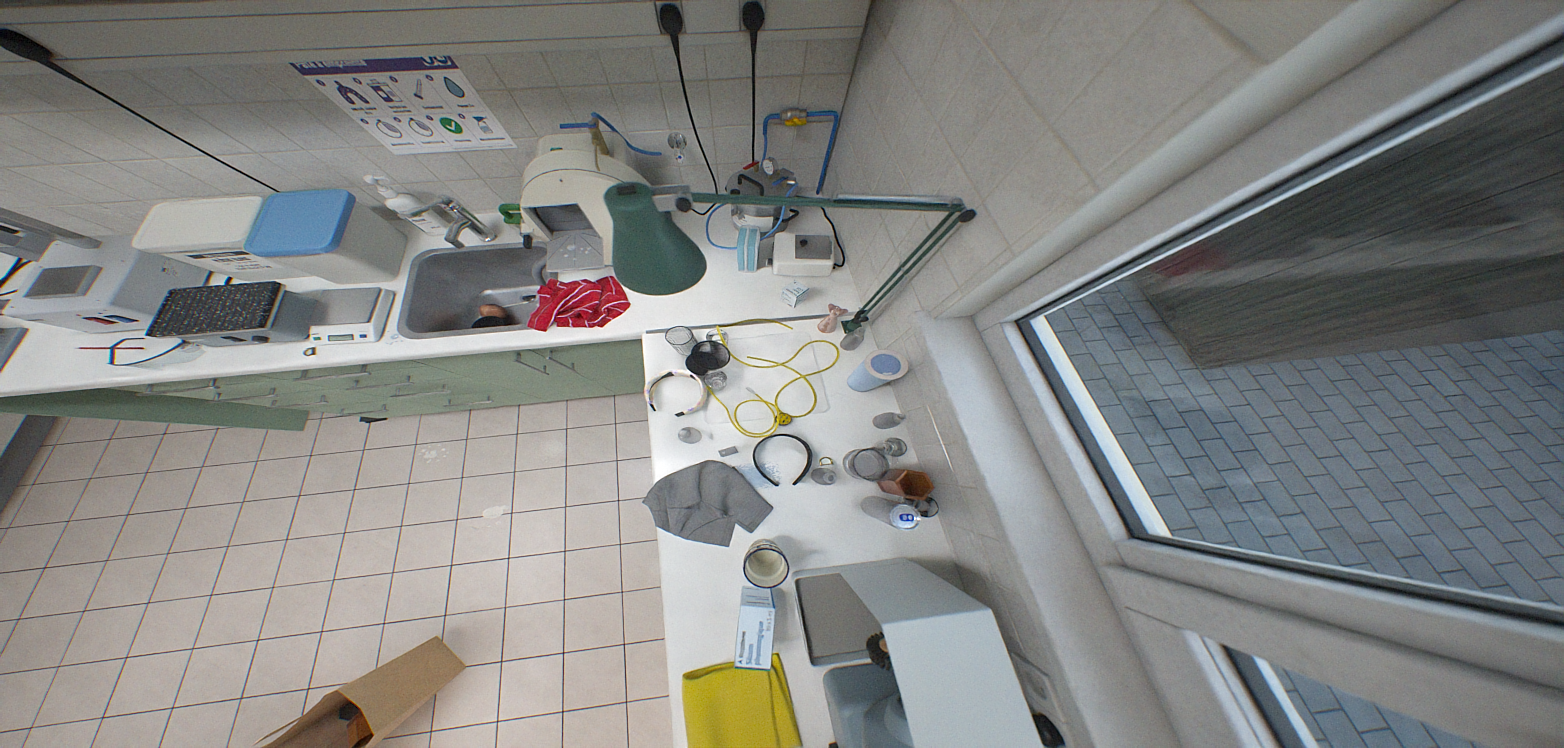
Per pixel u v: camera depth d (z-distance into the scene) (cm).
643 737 125.1
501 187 93.7
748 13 58.7
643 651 134.6
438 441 163.8
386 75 66.0
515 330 87.3
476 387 125.3
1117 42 29.3
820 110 82.4
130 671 129.8
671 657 62.8
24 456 156.0
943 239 55.4
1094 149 32.3
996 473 52.1
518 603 139.9
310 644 133.7
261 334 80.2
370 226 87.1
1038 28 35.4
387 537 148.1
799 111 80.3
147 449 160.2
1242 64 23.0
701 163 93.2
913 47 54.4
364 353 84.4
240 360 83.2
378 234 89.0
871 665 61.7
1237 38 23.3
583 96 73.6
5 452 152.1
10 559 142.8
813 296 92.8
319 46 58.1
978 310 60.6
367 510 152.0
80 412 109.7
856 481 74.9
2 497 149.9
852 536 70.8
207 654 132.1
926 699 41.3
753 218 91.5
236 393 103.9
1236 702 34.7
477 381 118.5
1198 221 32.8
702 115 80.4
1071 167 34.6
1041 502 50.6
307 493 154.2
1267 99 24.7
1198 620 35.0
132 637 133.7
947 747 39.7
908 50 55.7
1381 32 21.0
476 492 155.5
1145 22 27.4
